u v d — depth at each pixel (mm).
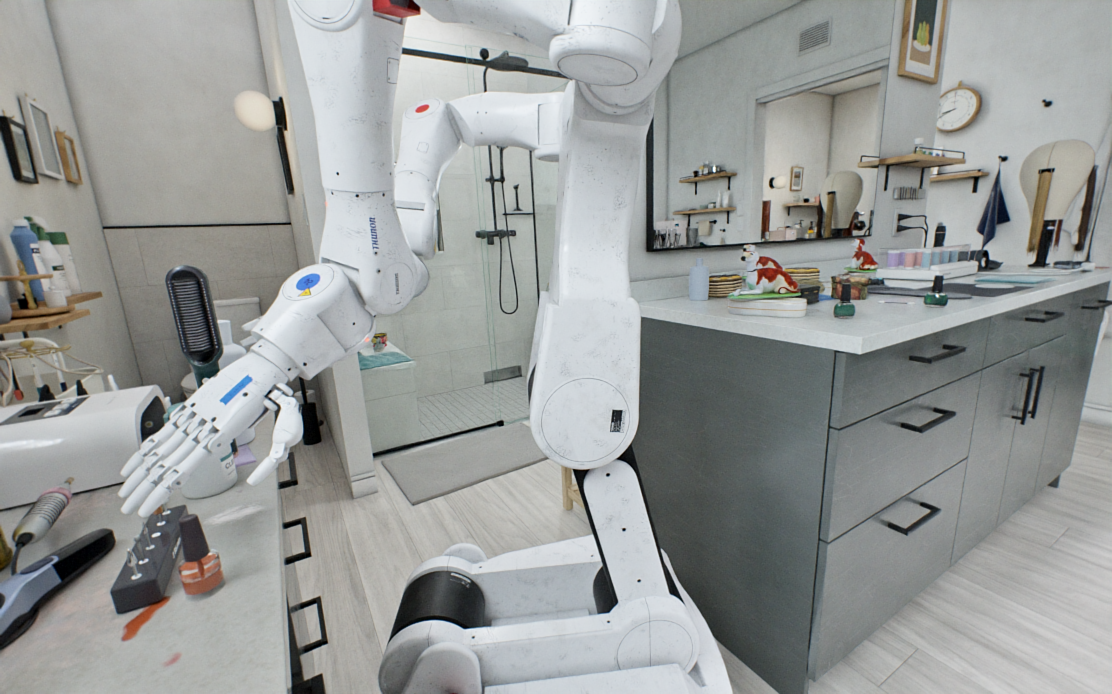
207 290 662
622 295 639
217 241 2690
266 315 525
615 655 765
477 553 939
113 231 2460
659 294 1407
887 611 1157
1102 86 2257
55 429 621
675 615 761
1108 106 2251
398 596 1467
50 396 824
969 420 1218
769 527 1053
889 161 1880
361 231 548
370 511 1946
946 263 1649
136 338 2581
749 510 1094
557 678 748
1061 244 2456
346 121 497
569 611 932
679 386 1227
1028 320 1294
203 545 427
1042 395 1504
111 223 2457
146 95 2442
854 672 1150
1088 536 1596
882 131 1888
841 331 877
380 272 566
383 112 514
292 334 517
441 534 1770
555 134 848
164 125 2497
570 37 409
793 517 996
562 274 645
